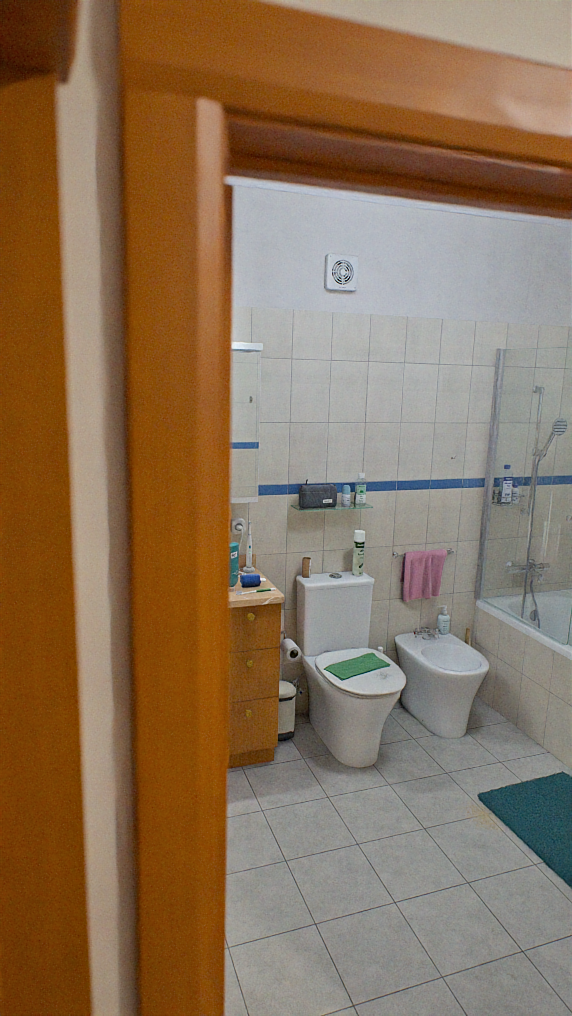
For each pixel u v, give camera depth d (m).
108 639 0.573
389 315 3.216
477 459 3.555
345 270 3.101
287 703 3.210
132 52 0.475
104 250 0.509
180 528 0.558
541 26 0.592
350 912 2.222
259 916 2.195
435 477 3.489
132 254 0.502
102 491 0.546
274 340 3.049
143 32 0.474
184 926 0.640
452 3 0.561
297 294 3.050
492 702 3.624
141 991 0.639
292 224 2.977
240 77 0.502
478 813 2.744
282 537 3.263
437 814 2.732
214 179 0.515
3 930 0.558
